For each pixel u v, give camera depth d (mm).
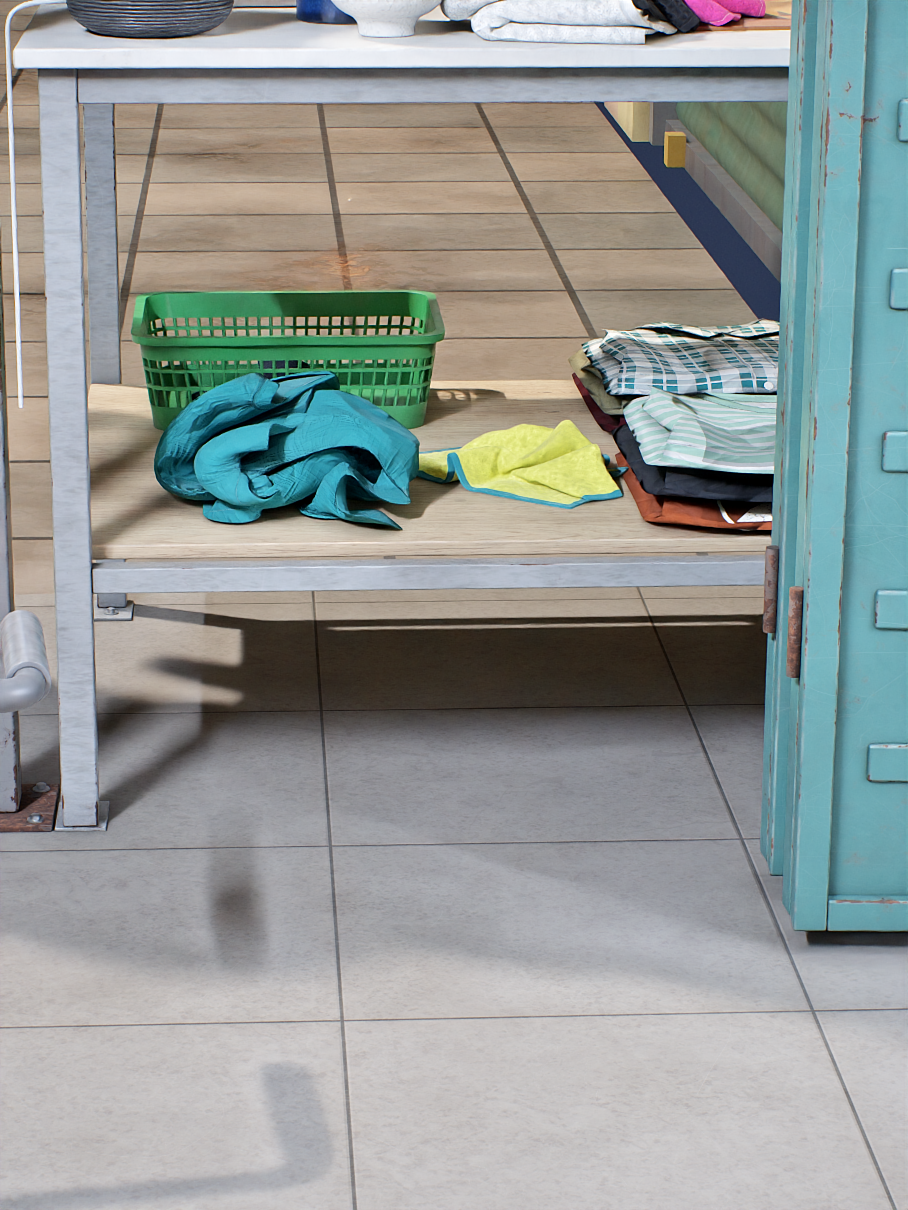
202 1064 2536
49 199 2850
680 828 3050
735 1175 2357
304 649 3588
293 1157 2381
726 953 2758
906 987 2690
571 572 2992
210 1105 2465
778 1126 2436
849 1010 2644
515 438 3271
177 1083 2502
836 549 2646
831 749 2699
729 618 3713
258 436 3024
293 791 3143
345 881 2914
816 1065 2541
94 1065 2533
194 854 2977
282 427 3058
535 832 3038
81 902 2862
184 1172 2356
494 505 3133
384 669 3520
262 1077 2514
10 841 3007
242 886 2901
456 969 2721
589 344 3640
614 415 3475
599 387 3516
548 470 3180
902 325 2602
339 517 3077
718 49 2828
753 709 3394
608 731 3322
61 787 3021
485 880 2918
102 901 2864
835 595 2658
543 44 2841
